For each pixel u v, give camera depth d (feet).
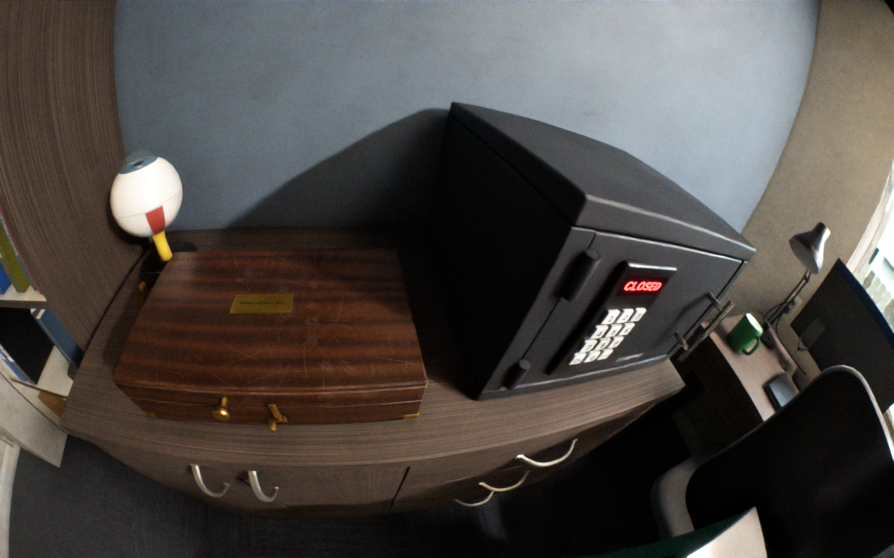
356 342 0.933
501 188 0.931
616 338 0.990
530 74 1.415
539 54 1.328
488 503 2.842
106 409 0.682
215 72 1.037
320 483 1.164
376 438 0.970
